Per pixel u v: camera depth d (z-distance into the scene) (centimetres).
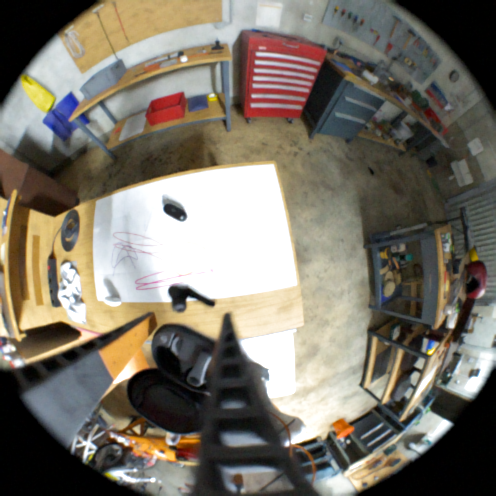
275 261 42.5
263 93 102.6
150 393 5.5
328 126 124.6
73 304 33.8
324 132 134.6
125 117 120.3
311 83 88.1
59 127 62.3
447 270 45.4
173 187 44.2
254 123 147.8
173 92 114.0
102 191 127.5
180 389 6.7
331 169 143.8
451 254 47.3
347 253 130.9
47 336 43.7
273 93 102.5
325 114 109.9
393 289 106.4
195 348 6.8
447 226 52.3
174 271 40.6
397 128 126.3
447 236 45.9
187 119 120.5
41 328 51.6
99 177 129.8
